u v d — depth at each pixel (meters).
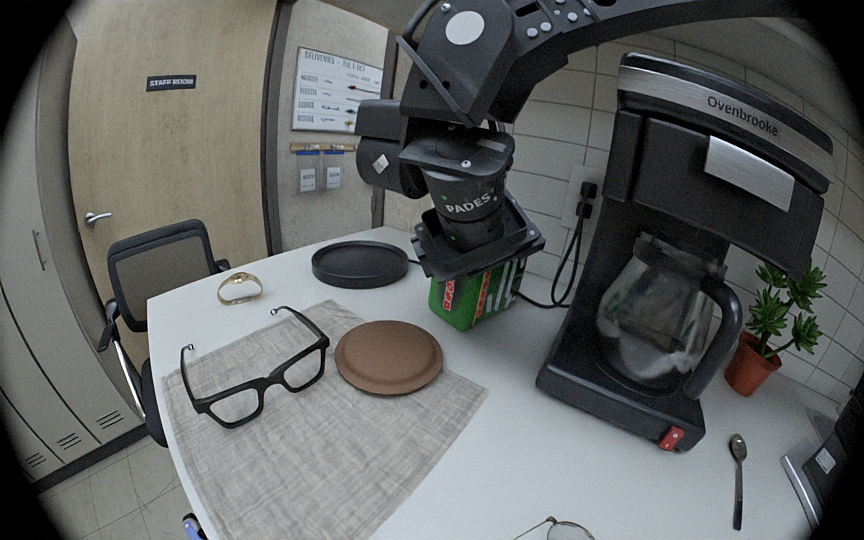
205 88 0.710
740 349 0.219
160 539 0.277
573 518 0.125
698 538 0.070
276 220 1.411
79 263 0.417
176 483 0.522
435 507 0.139
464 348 0.306
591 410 0.208
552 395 0.234
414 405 0.223
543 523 0.113
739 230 0.099
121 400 0.504
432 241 0.231
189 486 0.099
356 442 0.180
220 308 0.302
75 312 0.337
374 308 0.362
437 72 0.121
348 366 0.237
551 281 0.514
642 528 0.101
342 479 0.148
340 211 1.867
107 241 0.535
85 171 0.355
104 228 0.510
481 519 0.131
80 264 0.425
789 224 0.068
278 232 1.451
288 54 1.034
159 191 0.717
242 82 0.855
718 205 0.107
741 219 0.097
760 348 0.192
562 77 0.367
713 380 0.242
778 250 0.078
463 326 0.323
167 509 0.403
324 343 0.224
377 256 0.492
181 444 0.125
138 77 0.402
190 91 0.654
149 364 0.547
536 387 0.254
